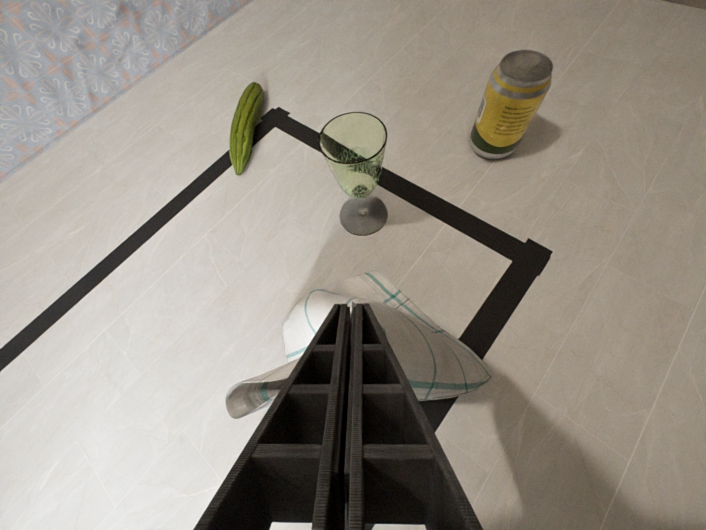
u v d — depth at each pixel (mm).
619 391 278
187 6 565
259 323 346
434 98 463
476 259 347
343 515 54
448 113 447
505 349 304
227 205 423
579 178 375
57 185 481
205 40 607
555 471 259
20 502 298
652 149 380
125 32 517
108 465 302
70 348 360
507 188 381
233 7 627
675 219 339
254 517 51
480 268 342
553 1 528
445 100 458
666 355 285
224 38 602
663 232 335
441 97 462
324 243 379
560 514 247
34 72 461
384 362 73
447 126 436
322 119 473
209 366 332
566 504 249
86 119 541
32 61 453
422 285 342
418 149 425
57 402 335
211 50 589
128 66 546
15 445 321
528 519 248
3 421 333
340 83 503
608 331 300
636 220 344
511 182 384
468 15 540
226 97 523
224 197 430
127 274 395
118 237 422
